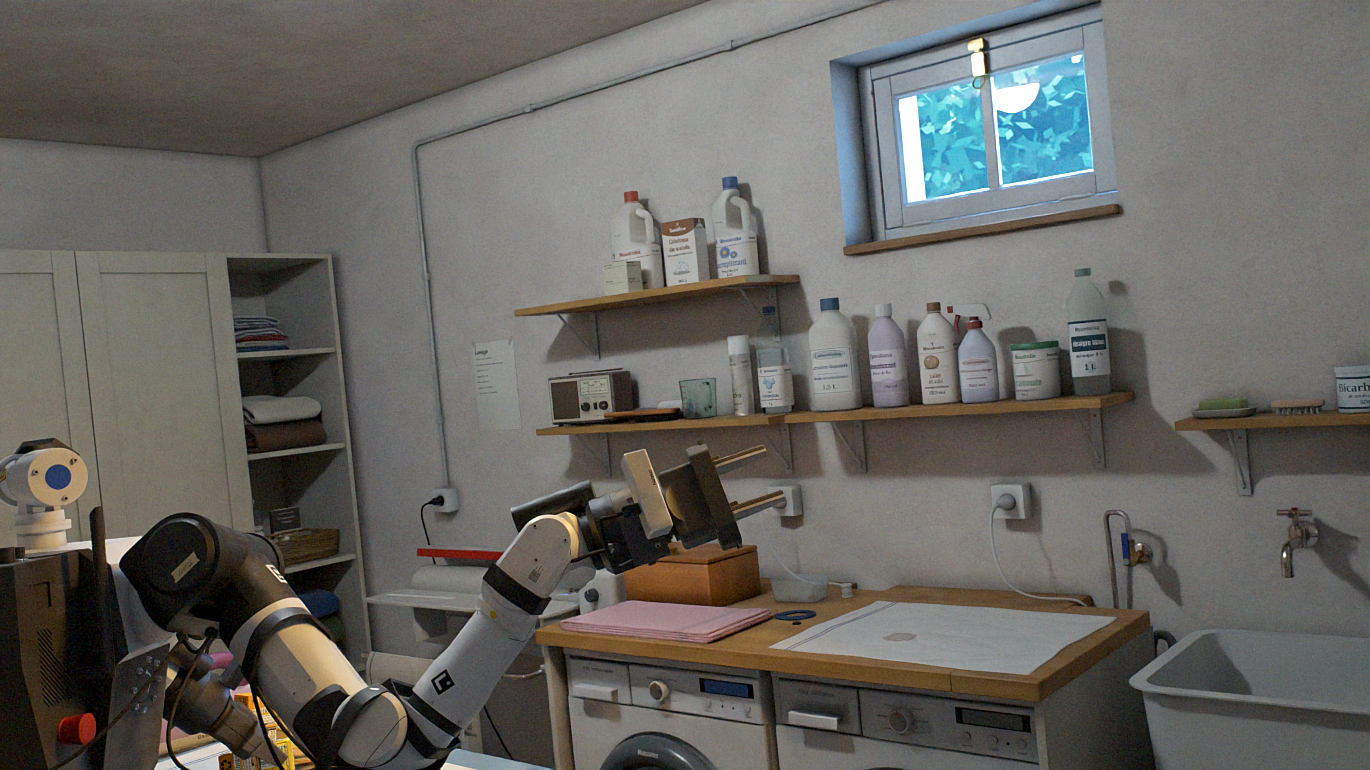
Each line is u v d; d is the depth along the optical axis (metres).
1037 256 2.712
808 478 3.167
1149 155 2.535
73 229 4.187
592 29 3.416
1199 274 2.489
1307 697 2.362
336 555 4.447
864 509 3.062
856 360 2.928
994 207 2.912
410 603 3.528
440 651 4.248
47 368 3.625
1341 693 2.323
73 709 1.240
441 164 4.030
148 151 4.411
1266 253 2.403
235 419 4.078
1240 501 2.473
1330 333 2.341
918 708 2.301
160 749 2.055
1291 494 2.409
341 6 3.005
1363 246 2.292
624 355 3.559
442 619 3.650
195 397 3.981
